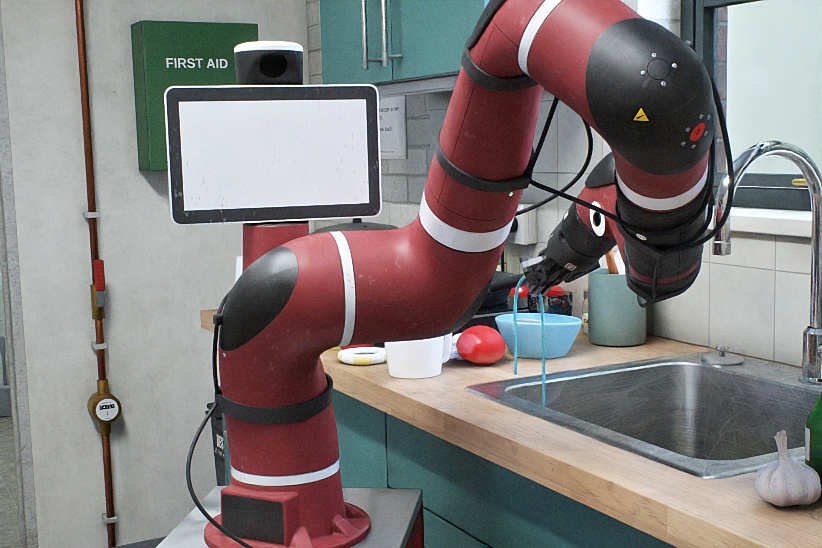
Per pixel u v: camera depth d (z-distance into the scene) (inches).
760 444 65.46
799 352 68.40
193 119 50.22
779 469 42.61
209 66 123.76
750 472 47.54
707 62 80.26
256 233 51.60
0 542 142.48
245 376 50.35
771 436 64.69
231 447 52.85
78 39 120.28
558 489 50.31
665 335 79.47
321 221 135.36
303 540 51.45
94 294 123.42
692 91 36.34
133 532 130.47
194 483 133.43
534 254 93.67
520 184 45.46
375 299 48.72
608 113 37.22
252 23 131.35
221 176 50.86
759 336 71.29
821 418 43.71
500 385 65.20
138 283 127.91
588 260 58.55
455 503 62.47
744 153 59.67
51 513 125.78
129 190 126.41
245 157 51.08
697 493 44.94
